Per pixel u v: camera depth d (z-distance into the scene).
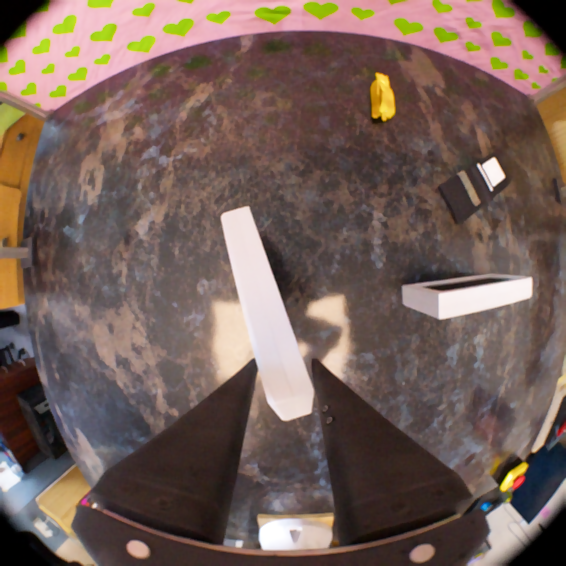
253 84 0.321
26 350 1.310
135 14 0.182
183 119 0.330
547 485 0.302
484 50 0.212
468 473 0.338
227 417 0.093
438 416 0.335
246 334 0.343
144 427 0.366
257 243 0.204
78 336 0.364
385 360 0.335
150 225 0.342
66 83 0.276
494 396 0.326
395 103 0.309
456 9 0.138
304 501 0.359
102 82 0.333
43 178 0.353
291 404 0.151
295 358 0.150
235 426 0.090
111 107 0.335
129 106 0.333
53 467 0.844
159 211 0.340
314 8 0.242
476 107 0.295
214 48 0.318
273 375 0.145
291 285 0.336
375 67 0.306
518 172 0.298
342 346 0.337
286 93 0.319
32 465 0.725
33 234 0.361
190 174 0.335
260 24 0.287
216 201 0.335
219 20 0.262
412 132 0.311
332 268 0.332
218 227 0.337
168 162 0.335
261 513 0.367
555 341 0.308
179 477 0.056
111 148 0.340
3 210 0.438
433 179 0.315
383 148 0.317
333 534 0.364
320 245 0.331
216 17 0.253
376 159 0.319
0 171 0.394
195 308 0.345
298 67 0.314
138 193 0.341
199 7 0.216
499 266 0.314
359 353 0.336
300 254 0.333
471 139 0.303
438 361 0.330
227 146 0.329
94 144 0.341
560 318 0.305
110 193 0.344
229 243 0.208
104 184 0.344
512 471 0.294
